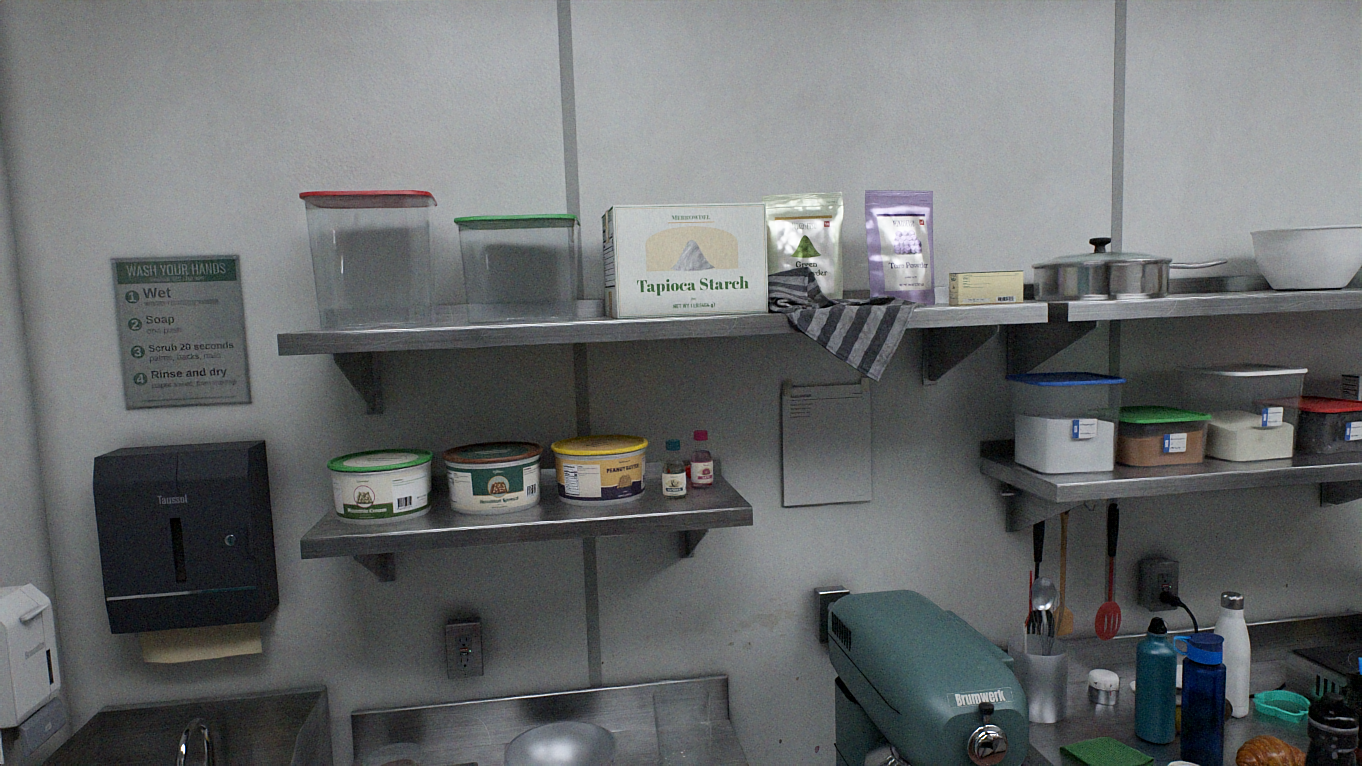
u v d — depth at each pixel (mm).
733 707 1927
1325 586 2121
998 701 1359
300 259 1700
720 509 1565
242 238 1681
